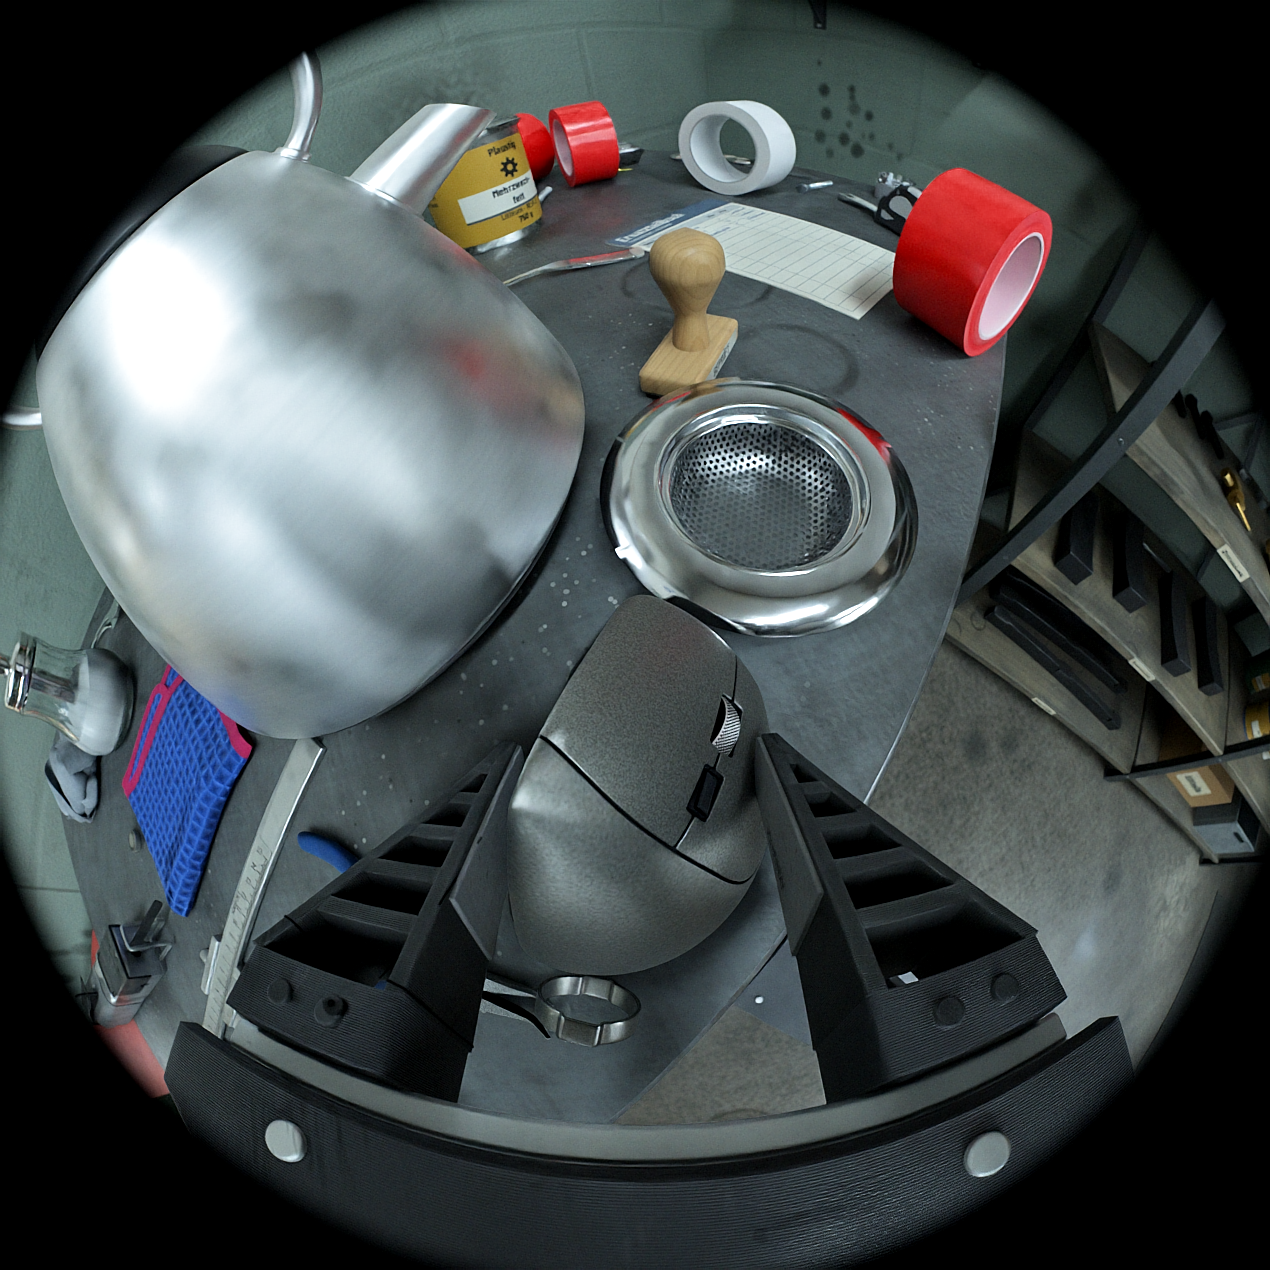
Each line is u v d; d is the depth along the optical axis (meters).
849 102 0.362
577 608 0.163
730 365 0.198
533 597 0.167
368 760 0.153
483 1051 0.111
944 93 0.233
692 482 0.175
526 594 0.167
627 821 0.081
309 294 0.062
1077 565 0.580
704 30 0.302
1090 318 0.408
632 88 0.378
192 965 0.123
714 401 0.157
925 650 0.142
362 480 0.088
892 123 0.361
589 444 0.189
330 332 0.069
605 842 0.079
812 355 0.196
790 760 0.090
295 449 0.074
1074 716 0.858
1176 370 0.189
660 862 0.084
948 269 0.136
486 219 0.263
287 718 0.114
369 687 0.117
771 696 0.144
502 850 0.083
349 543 0.092
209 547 0.071
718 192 0.300
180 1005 0.111
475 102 0.266
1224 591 0.483
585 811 0.078
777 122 0.209
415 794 0.147
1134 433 0.303
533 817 0.075
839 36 0.218
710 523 0.168
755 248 0.244
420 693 0.160
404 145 0.066
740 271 0.231
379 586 0.102
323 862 0.141
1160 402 0.238
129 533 0.058
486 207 0.252
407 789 0.148
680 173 0.338
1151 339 0.335
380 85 0.169
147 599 0.071
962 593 0.838
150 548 0.063
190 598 0.075
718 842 0.091
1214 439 0.281
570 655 0.157
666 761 0.089
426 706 0.157
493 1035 0.114
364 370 0.078
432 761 0.150
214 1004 0.110
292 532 0.081
